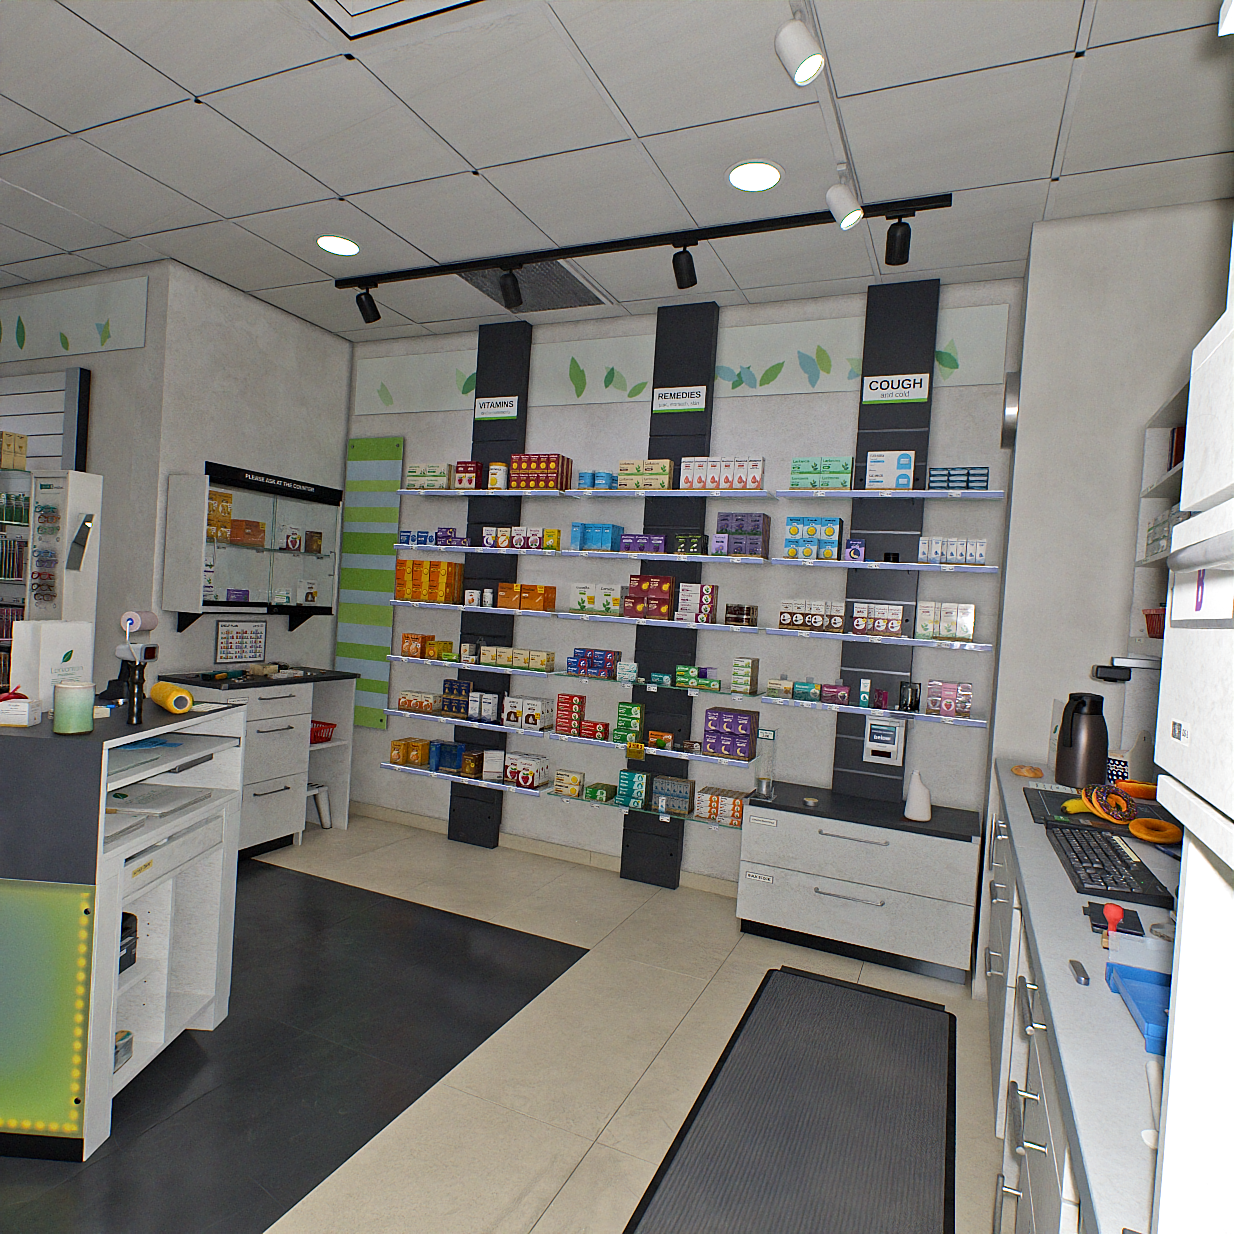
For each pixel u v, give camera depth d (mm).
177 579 3770
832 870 3206
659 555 3740
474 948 3093
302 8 2041
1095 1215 652
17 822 1825
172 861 2138
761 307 3800
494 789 4308
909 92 2221
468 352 4489
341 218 3213
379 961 2935
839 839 3195
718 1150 2022
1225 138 2333
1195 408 517
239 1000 2600
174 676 3814
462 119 2486
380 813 4721
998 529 3370
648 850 3934
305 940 3067
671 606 3836
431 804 4579
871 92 2228
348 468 4827
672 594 3838
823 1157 2022
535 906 3553
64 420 3954
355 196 3019
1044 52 2034
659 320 3931
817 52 1834
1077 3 1869
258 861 3890
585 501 4182
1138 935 1239
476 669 4160
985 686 3386
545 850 4256
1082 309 2814
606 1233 1741
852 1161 2014
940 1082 2386
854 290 3588
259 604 4057
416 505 4639
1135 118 2269
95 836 1822
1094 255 2801
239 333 4108
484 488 4350
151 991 2148
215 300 3967
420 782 4612
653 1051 2462
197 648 4010
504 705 4207
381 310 4252
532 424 4320
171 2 2060
